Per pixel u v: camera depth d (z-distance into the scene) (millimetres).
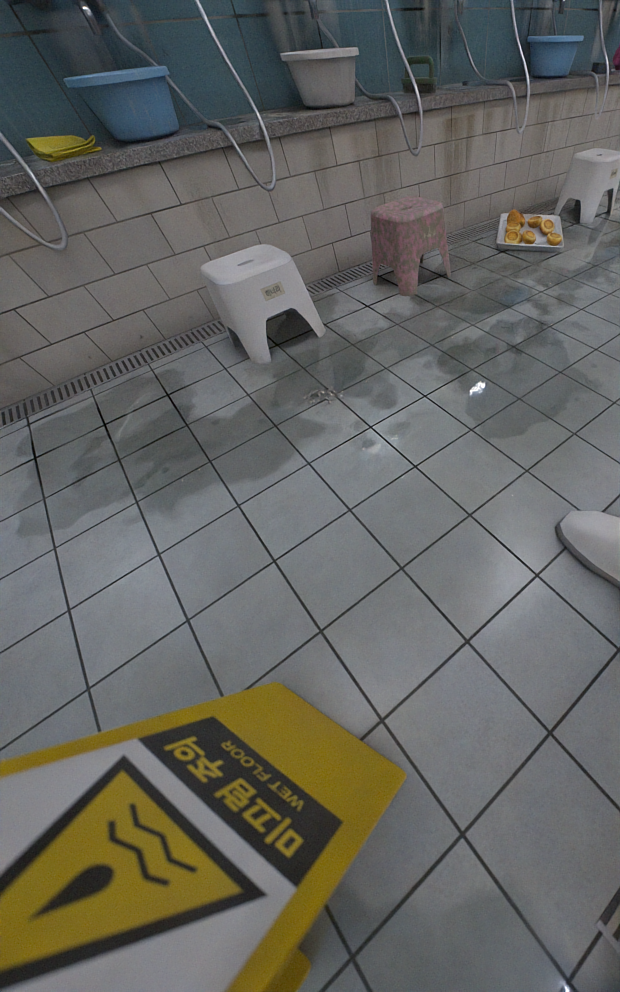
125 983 129
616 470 710
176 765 252
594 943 354
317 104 952
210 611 570
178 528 662
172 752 262
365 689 501
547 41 1227
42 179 691
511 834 407
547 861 392
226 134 817
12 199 687
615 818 411
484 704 486
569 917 366
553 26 1310
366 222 1215
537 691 493
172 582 600
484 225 1507
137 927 148
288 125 892
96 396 909
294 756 346
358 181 1105
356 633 545
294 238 1101
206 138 810
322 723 451
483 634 539
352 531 647
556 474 707
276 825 248
